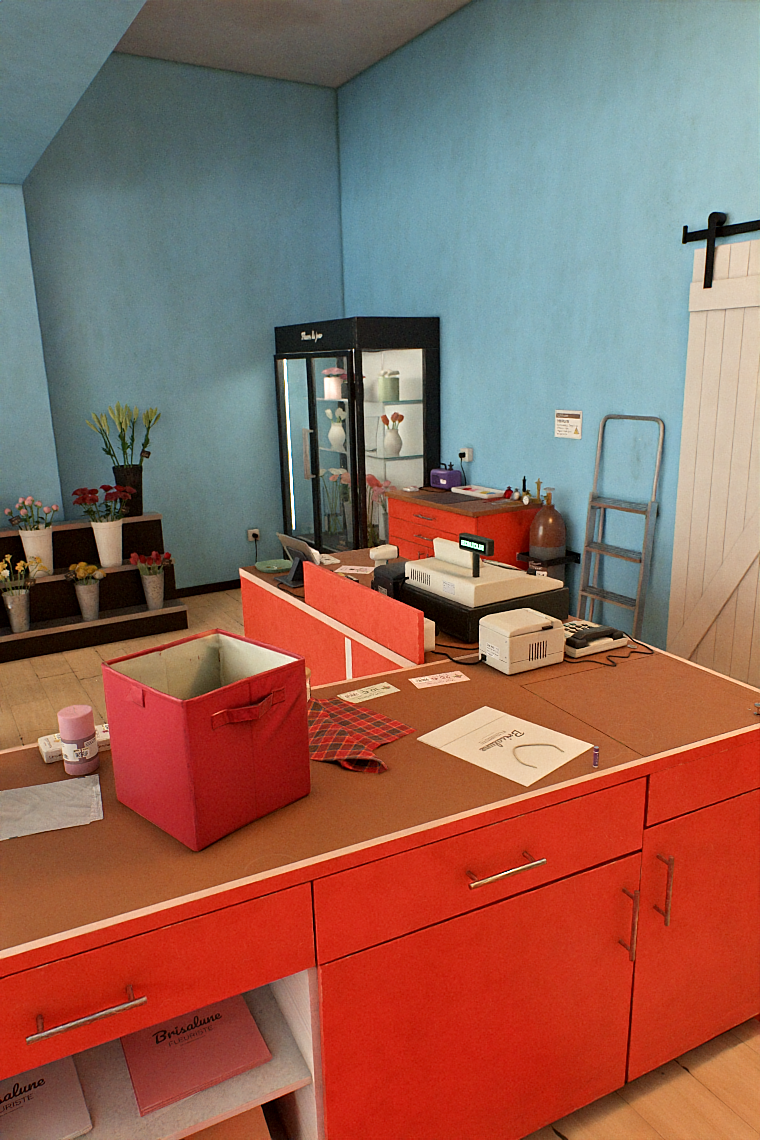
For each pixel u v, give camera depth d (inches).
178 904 49.22
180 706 51.57
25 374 205.02
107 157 209.37
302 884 52.96
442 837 57.37
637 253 152.89
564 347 173.09
